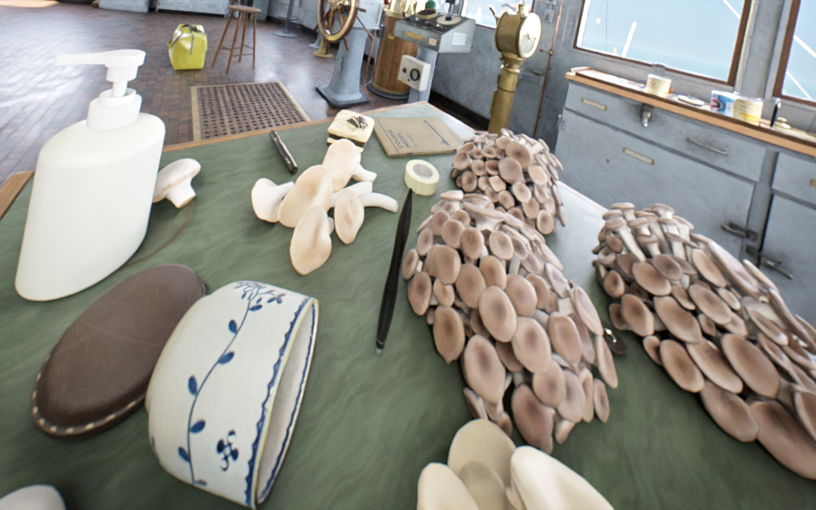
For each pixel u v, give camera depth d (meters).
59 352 0.164
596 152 1.437
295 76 3.016
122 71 0.228
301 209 0.310
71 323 0.193
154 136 0.242
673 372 0.224
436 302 0.234
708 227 1.122
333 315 0.228
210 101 2.095
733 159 1.099
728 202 1.093
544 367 0.173
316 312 0.191
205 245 0.264
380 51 3.055
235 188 0.339
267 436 0.158
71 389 0.151
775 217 1.008
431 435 0.175
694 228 1.150
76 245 0.204
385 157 0.467
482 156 0.424
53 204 0.197
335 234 0.303
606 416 0.196
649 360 0.241
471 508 0.123
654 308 0.264
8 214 0.257
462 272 0.215
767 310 0.244
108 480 0.139
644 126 1.272
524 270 0.237
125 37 3.194
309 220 0.279
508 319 0.184
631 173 1.323
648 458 0.183
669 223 0.296
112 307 0.187
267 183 0.327
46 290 0.199
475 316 0.208
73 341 0.169
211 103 2.068
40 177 0.199
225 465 0.126
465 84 2.863
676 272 0.257
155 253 0.248
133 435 0.154
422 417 0.181
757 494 0.177
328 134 0.503
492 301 0.193
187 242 0.263
